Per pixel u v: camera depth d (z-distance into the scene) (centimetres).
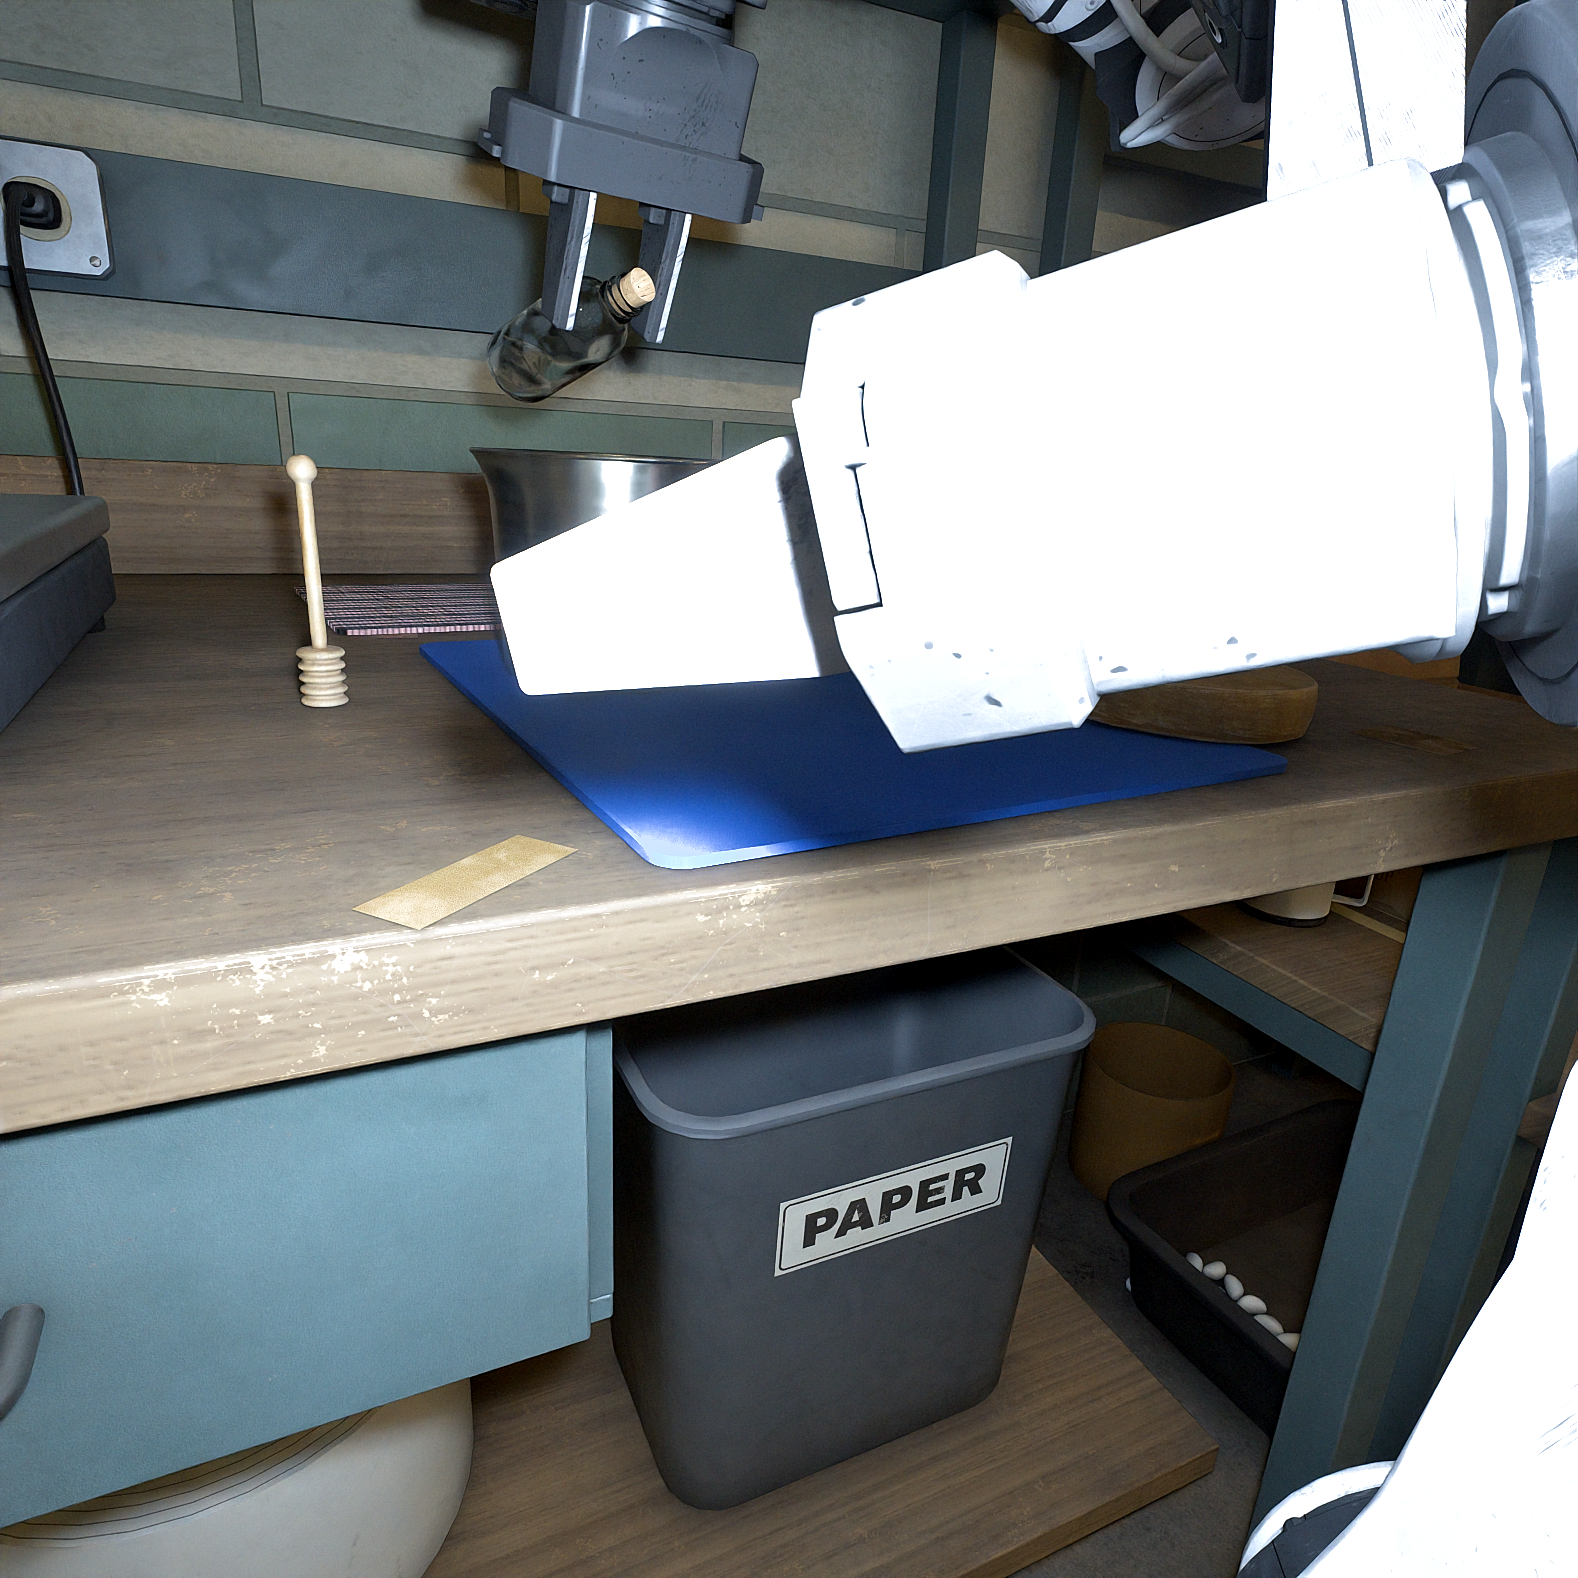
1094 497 11.8
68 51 77.0
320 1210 31.1
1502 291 11.4
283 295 84.3
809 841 33.3
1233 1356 113.4
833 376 11.4
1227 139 48.9
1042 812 38.5
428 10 85.6
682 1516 79.6
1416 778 45.7
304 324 88.6
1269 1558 33.7
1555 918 72.5
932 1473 84.1
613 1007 29.9
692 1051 92.8
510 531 49.4
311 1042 26.4
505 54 88.9
